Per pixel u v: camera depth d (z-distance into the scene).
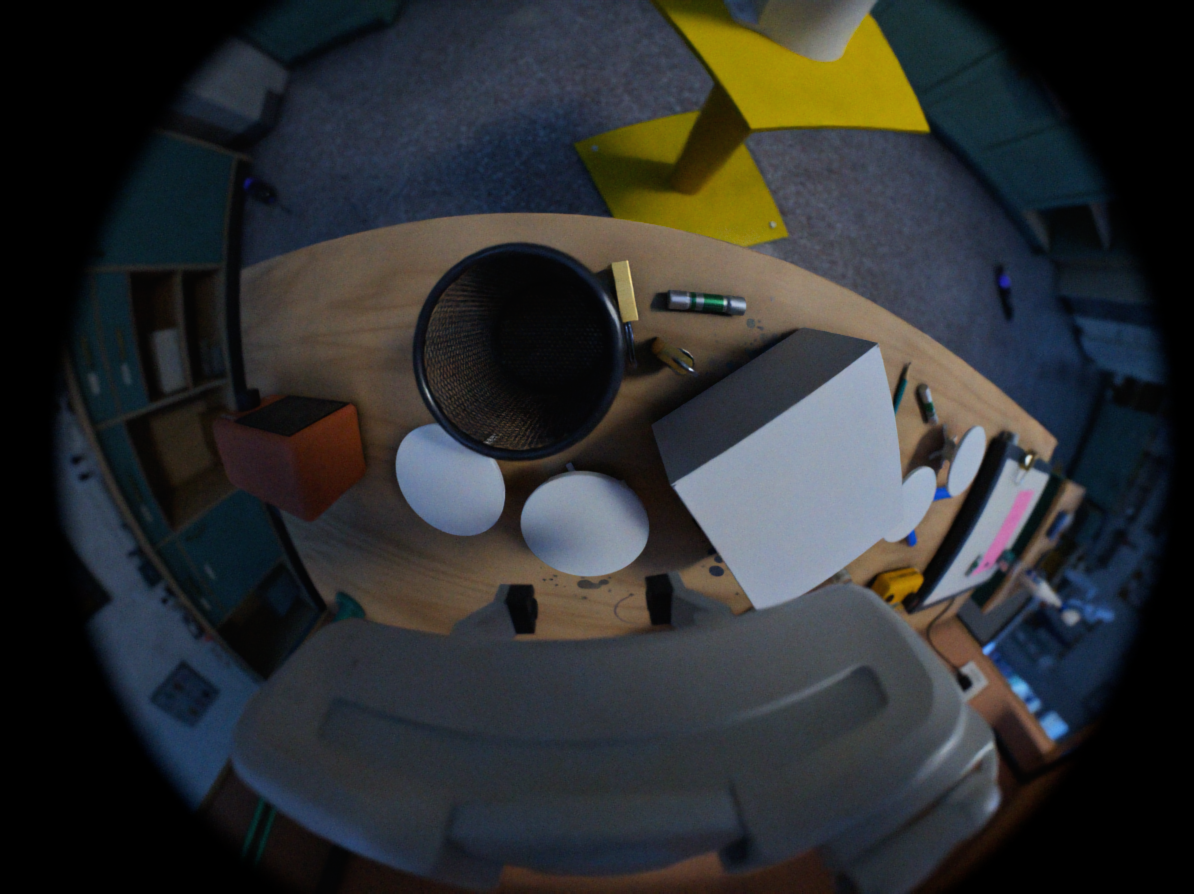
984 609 0.388
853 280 0.819
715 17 0.117
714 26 0.125
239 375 0.873
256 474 0.148
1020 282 0.646
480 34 0.418
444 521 0.216
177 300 0.388
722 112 0.315
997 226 0.559
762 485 0.157
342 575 0.325
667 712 0.054
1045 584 0.246
